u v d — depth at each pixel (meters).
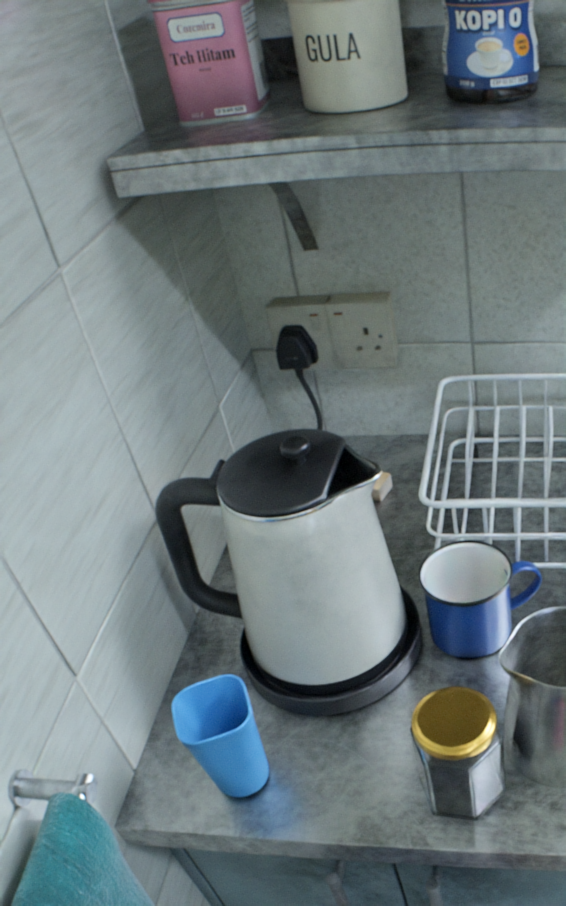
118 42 0.610
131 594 0.728
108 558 0.684
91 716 0.667
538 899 0.837
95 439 0.649
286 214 0.845
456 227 0.850
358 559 0.696
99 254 0.625
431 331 0.952
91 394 0.637
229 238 0.868
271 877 0.846
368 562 0.709
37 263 0.546
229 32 0.581
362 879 0.830
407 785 0.726
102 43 0.588
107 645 0.689
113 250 0.646
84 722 0.656
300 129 0.597
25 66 0.501
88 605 0.656
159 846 0.794
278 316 0.910
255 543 0.654
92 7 0.567
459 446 1.047
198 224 0.800
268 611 0.705
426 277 0.898
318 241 0.869
